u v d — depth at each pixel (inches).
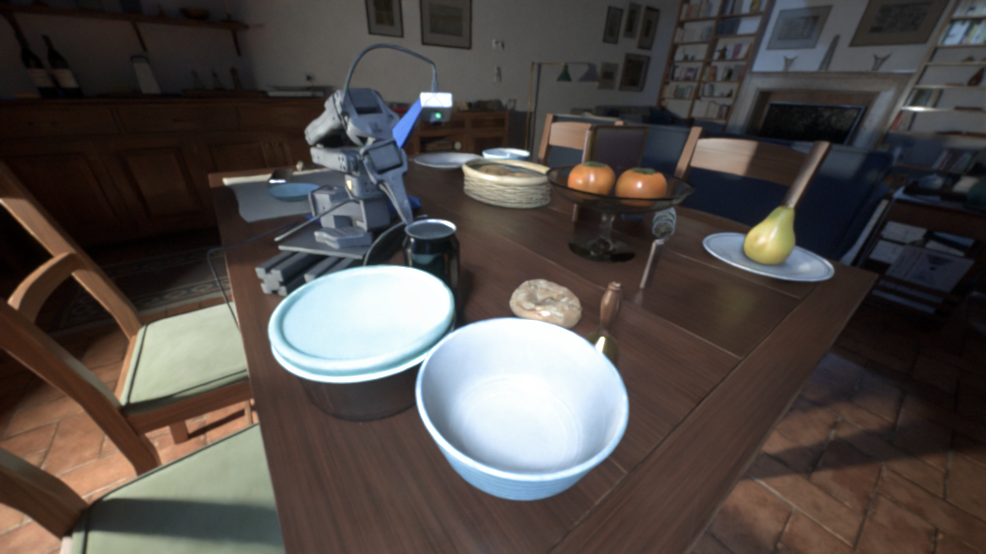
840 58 162.47
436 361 10.64
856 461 43.69
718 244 24.96
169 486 21.62
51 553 32.81
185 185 89.75
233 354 32.27
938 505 39.03
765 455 44.18
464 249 24.35
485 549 8.60
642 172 20.82
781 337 16.50
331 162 18.30
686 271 22.34
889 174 156.13
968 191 69.16
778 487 40.57
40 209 28.27
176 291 73.73
